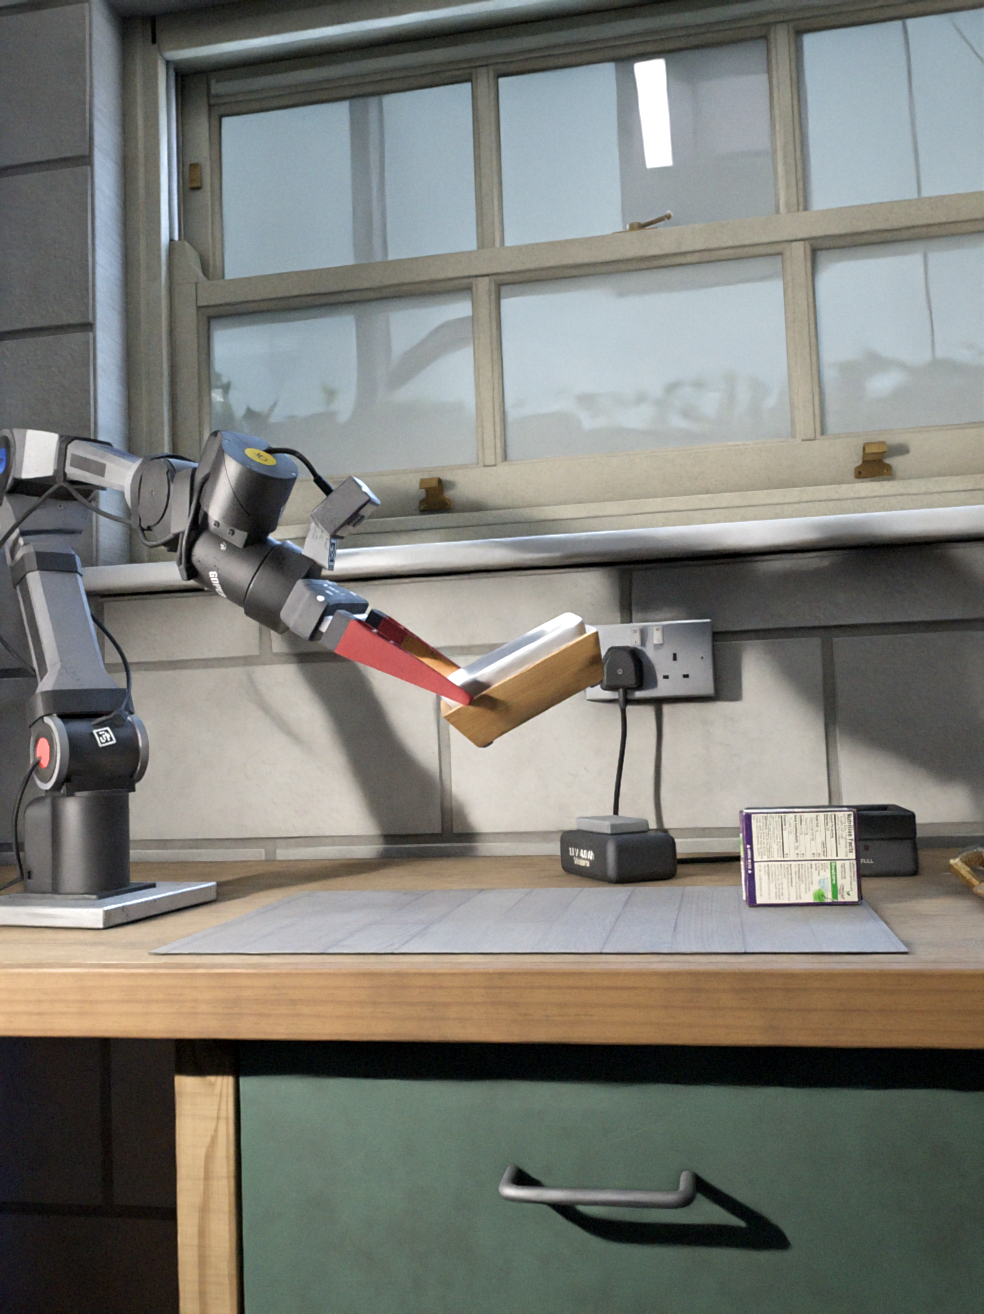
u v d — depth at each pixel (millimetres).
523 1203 718
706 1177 698
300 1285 741
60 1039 1428
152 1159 1396
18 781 1460
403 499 1501
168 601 1436
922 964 652
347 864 1297
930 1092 677
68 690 982
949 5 1470
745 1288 690
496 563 1319
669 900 919
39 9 1526
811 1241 684
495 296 1503
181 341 1574
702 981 662
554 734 1335
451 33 1584
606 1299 705
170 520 845
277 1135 750
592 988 673
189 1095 763
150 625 1438
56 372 1485
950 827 1251
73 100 1503
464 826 1348
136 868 1339
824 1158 686
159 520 855
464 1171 726
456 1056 731
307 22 1541
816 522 1250
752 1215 692
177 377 1572
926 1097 677
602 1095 712
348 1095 743
